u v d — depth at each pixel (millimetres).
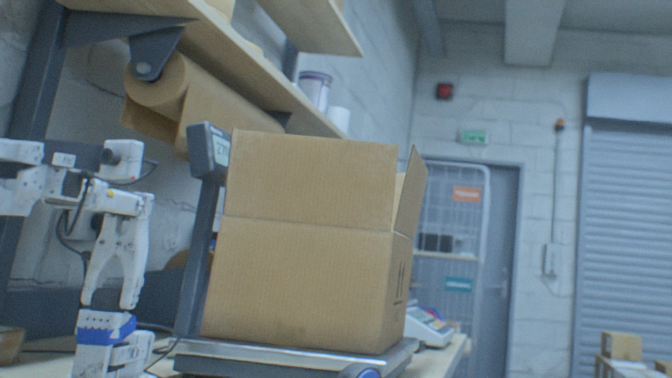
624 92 5329
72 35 1179
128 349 826
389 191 1067
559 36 5732
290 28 2233
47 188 609
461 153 5521
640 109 5288
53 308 1259
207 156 1159
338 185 1072
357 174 1074
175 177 1718
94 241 1338
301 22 2165
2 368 944
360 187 1070
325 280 1041
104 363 768
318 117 1891
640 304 5100
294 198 1072
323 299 1034
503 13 5567
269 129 1686
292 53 2445
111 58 1406
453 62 5725
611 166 5399
